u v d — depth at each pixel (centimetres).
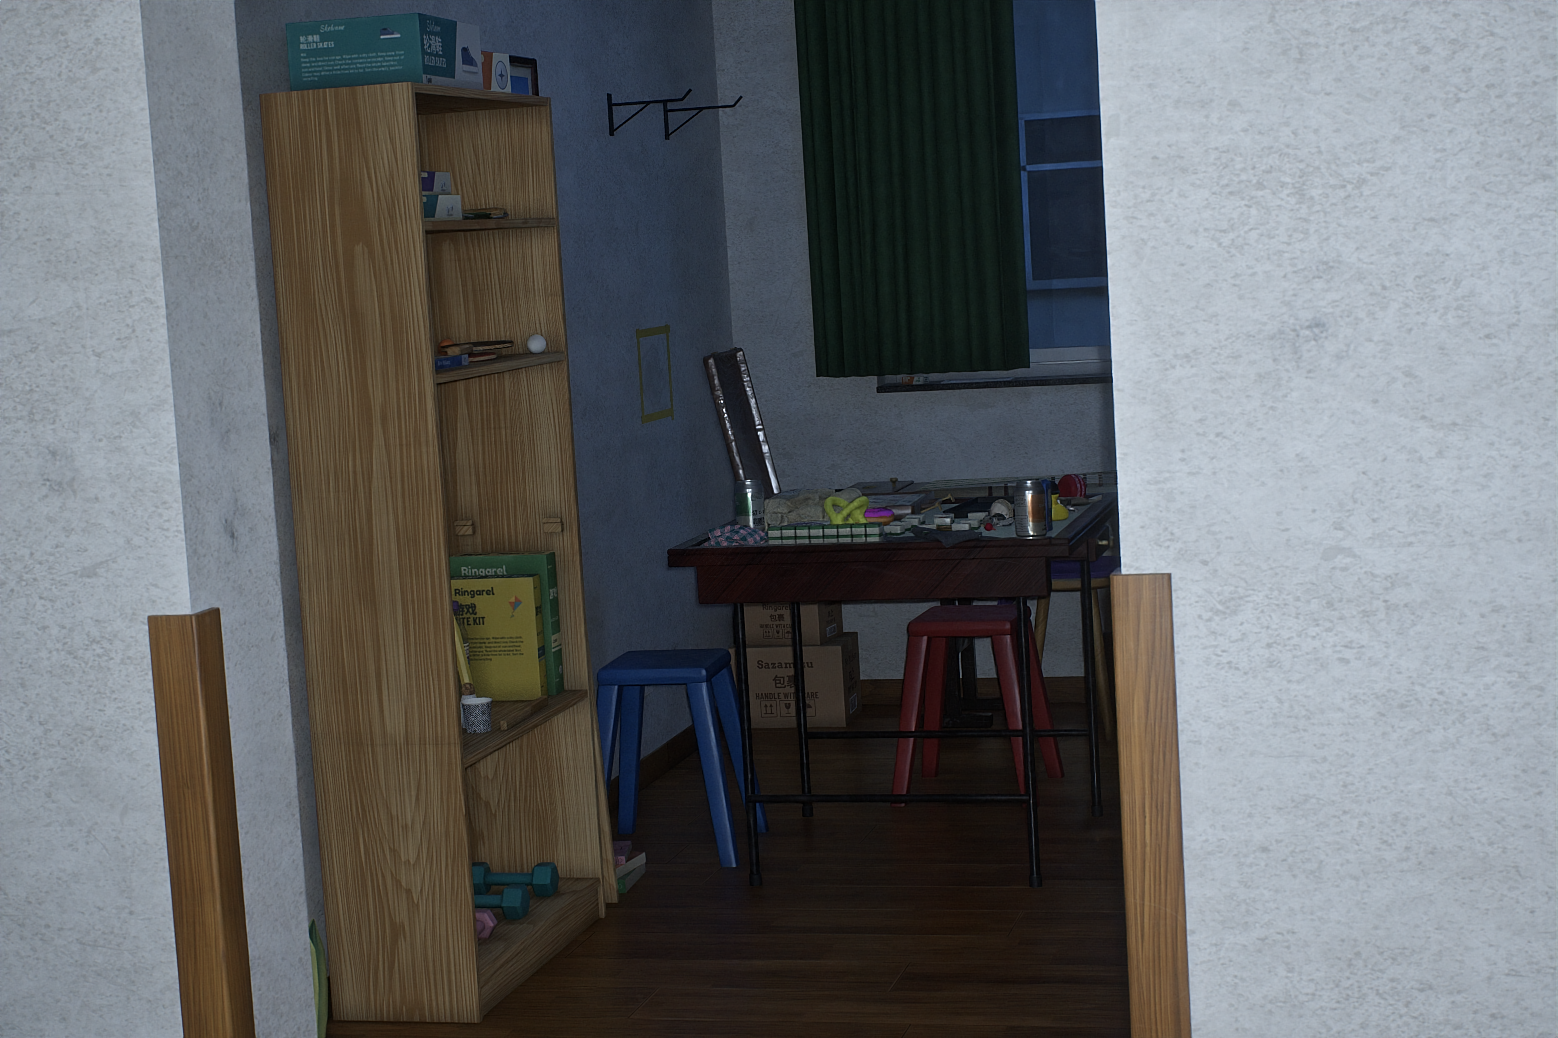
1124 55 268.1
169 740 303.9
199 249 307.4
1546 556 263.4
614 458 677.5
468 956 488.7
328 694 489.6
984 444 775.4
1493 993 269.9
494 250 549.3
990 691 783.1
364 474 482.5
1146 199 269.3
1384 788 270.3
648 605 701.8
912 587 557.5
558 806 560.6
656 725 705.4
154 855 307.6
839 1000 490.7
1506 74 258.9
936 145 758.2
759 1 776.8
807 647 761.0
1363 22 261.8
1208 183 267.5
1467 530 265.1
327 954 499.6
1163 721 274.1
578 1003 498.9
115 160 298.2
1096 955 510.3
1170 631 272.8
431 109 531.5
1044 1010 476.8
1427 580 266.7
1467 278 262.1
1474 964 270.1
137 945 309.6
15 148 301.2
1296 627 270.6
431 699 484.4
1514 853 267.7
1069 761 694.0
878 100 758.8
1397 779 269.8
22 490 306.3
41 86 299.5
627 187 695.2
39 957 313.2
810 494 604.1
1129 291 270.8
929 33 754.8
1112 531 768.8
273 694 322.8
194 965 306.6
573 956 532.3
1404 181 262.6
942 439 778.5
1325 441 267.6
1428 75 260.8
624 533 683.7
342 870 493.2
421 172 487.8
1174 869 275.6
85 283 301.0
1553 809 266.2
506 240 548.4
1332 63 263.0
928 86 755.9
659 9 728.3
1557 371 261.0
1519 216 260.2
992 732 634.6
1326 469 267.9
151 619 302.7
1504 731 266.5
